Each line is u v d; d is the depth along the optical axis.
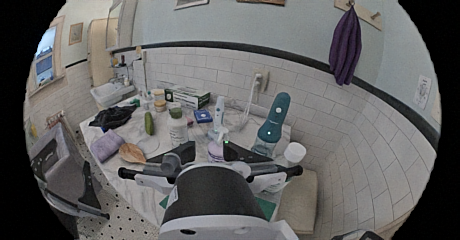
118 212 0.534
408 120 0.121
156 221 0.172
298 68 0.489
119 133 0.389
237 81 0.634
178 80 0.774
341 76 0.367
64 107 0.654
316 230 0.313
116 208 0.558
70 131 0.721
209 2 0.459
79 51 0.626
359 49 0.270
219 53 0.591
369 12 0.161
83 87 0.915
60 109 0.586
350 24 0.232
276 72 0.539
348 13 0.216
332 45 0.341
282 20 0.411
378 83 0.316
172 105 0.557
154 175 0.090
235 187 0.060
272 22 0.433
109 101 0.812
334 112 0.504
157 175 0.090
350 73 0.339
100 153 0.252
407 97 0.132
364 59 0.325
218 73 0.650
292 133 0.653
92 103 1.140
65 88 0.611
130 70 0.951
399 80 0.169
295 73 0.506
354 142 0.434
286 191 0.541
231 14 0.470
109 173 0.233
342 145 0.536
